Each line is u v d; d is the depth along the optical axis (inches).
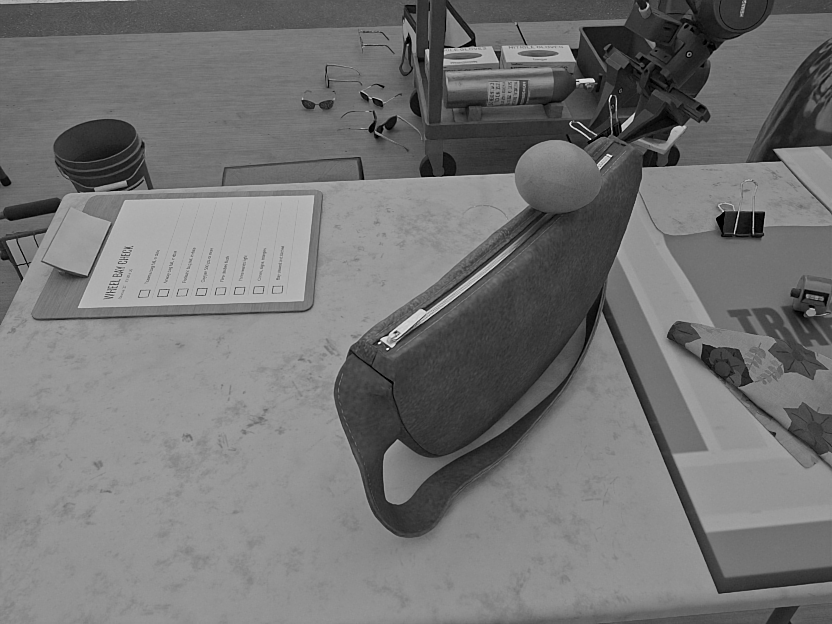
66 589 19.56
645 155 81.70
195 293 28.16
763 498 21.64
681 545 20.61
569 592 19.57
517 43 111.00
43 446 22.99
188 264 29.45
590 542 20.66
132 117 93.35
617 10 121.05
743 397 24.46
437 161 78.93
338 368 25.50
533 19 118.00
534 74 74.60
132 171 73.19
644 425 23.74
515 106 79.32
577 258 21.31
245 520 21.11
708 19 26.39
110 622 18.91
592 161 19.45
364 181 34.27
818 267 29.61
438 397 17.84
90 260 29.34
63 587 19.60
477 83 74.14
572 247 20.92
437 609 19.21
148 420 23.77
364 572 19.96
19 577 19.80
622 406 24.32
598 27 85.04
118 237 30.74
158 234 30.91
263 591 19.55
